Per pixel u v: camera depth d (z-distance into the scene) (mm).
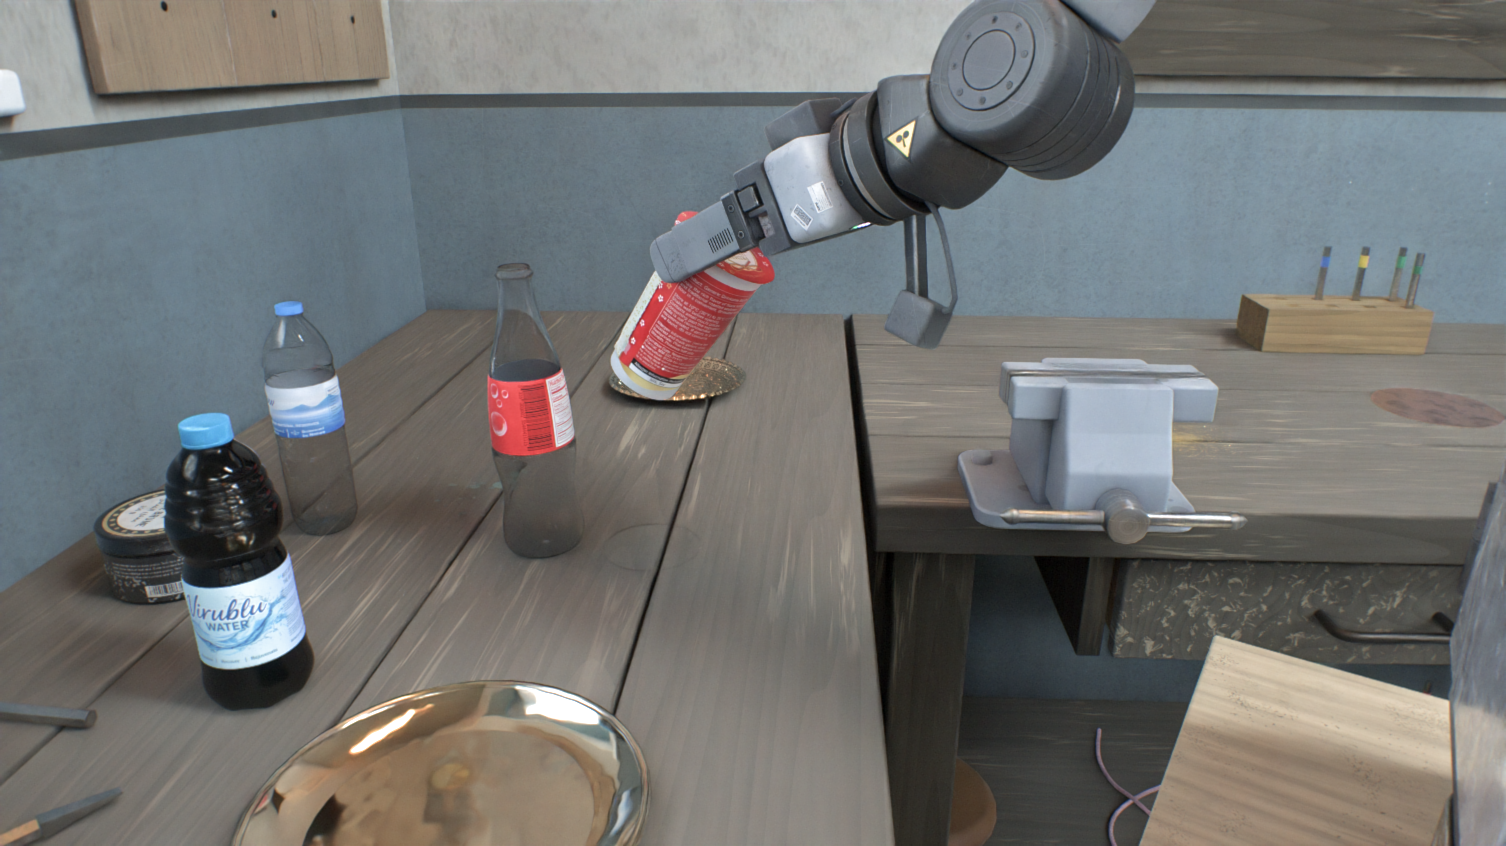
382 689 544
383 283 1244
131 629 601
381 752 488
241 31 884
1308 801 527
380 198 1229
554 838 435
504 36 1243
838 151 482
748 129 1266
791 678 554
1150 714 1469
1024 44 402
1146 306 1317
